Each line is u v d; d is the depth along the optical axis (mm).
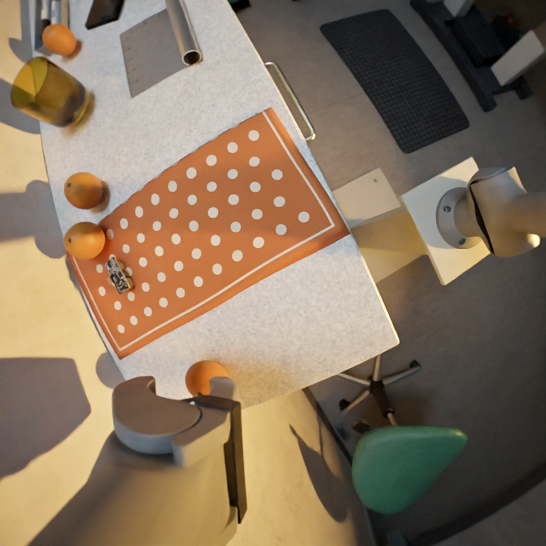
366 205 1136
